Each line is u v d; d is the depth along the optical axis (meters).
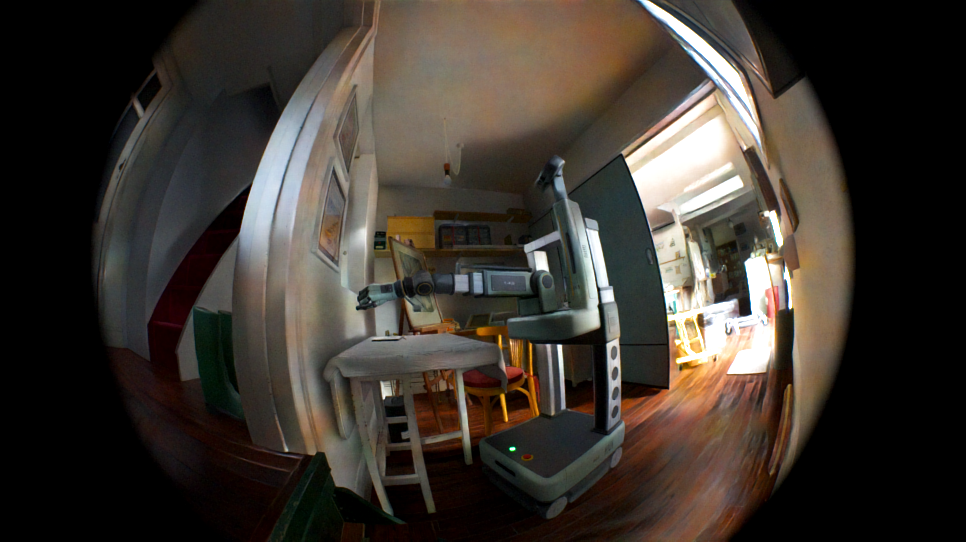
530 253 1.247
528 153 2.512
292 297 0.459
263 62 0.795
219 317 0.442
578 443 0.700
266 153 0.477
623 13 0.718
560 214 0.917
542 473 0.558
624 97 1.512
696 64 0.710
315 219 0.672
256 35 0.536
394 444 0.866
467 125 2.018
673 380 1.346
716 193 3.507
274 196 0.455
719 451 0.350
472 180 3.019
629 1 0.594
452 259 2.900
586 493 0.557
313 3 0.540
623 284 1.813
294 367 0.411
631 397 1.373
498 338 1.618
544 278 0.882
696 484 0.275
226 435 0.239
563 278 2.692
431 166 2.617
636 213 1.651
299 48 0.855
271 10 0.420
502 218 3.121
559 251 2.764
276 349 0.386
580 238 0.876
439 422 1.329
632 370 1.616
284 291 0.428
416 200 2.958
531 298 0.964
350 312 1.196
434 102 1.690
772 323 1.064
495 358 0.732
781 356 0.446
